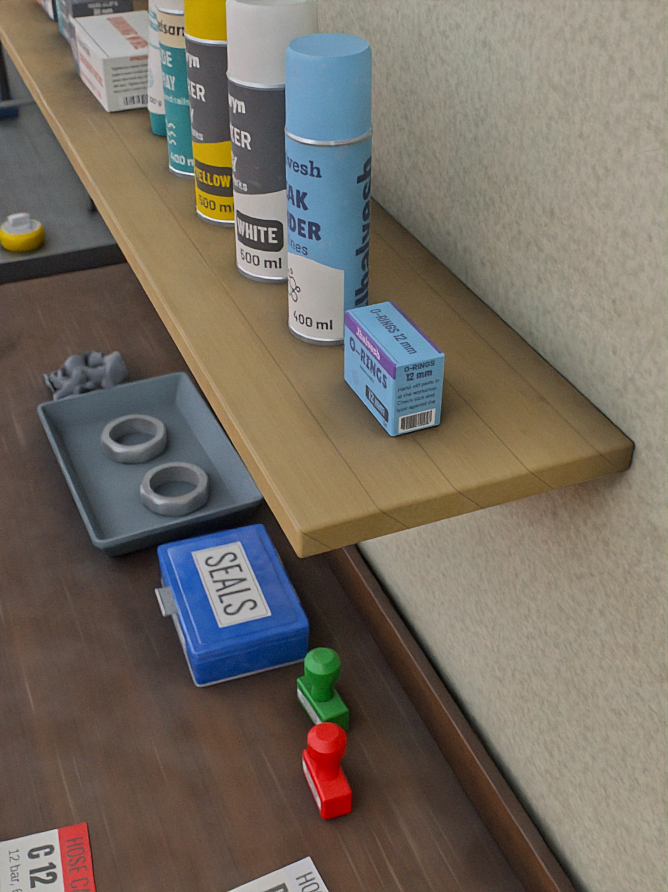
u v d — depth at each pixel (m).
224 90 0.858
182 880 0.952
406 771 1.043
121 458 1.413
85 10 1.262
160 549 1.220
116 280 1.825
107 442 1.419
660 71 0.584
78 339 1.674
